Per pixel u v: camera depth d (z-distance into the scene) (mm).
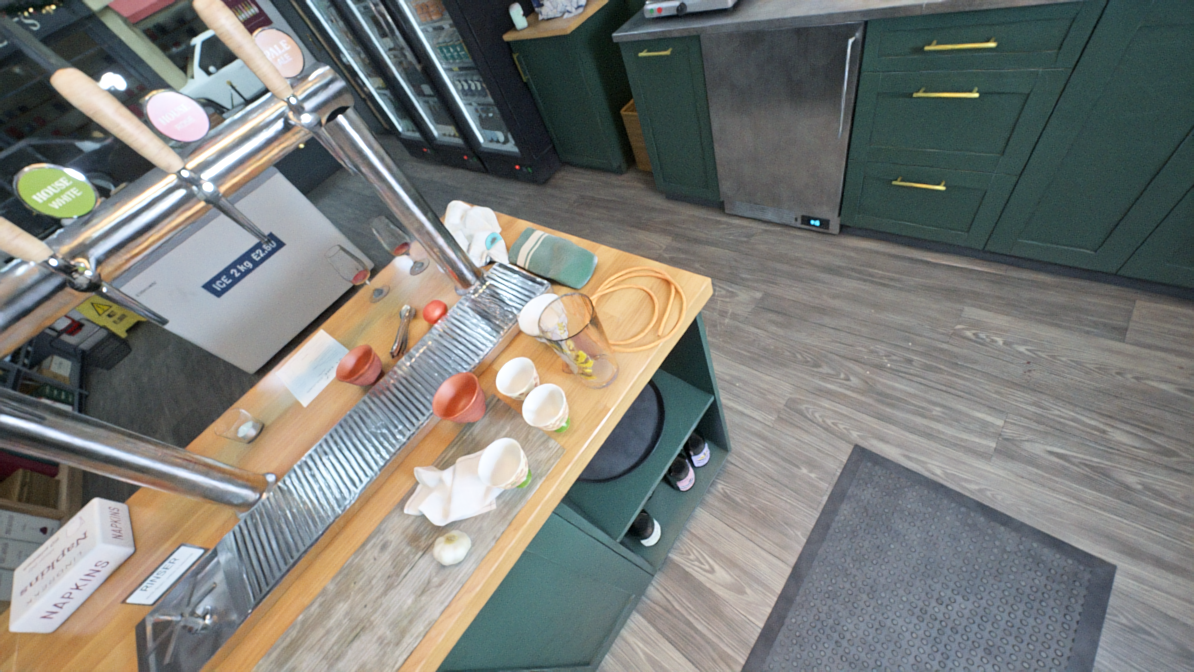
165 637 639
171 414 2933
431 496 643
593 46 2271
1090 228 1278
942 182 1425
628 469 1041
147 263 2265
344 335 1039
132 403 3223
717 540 1344
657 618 1274
